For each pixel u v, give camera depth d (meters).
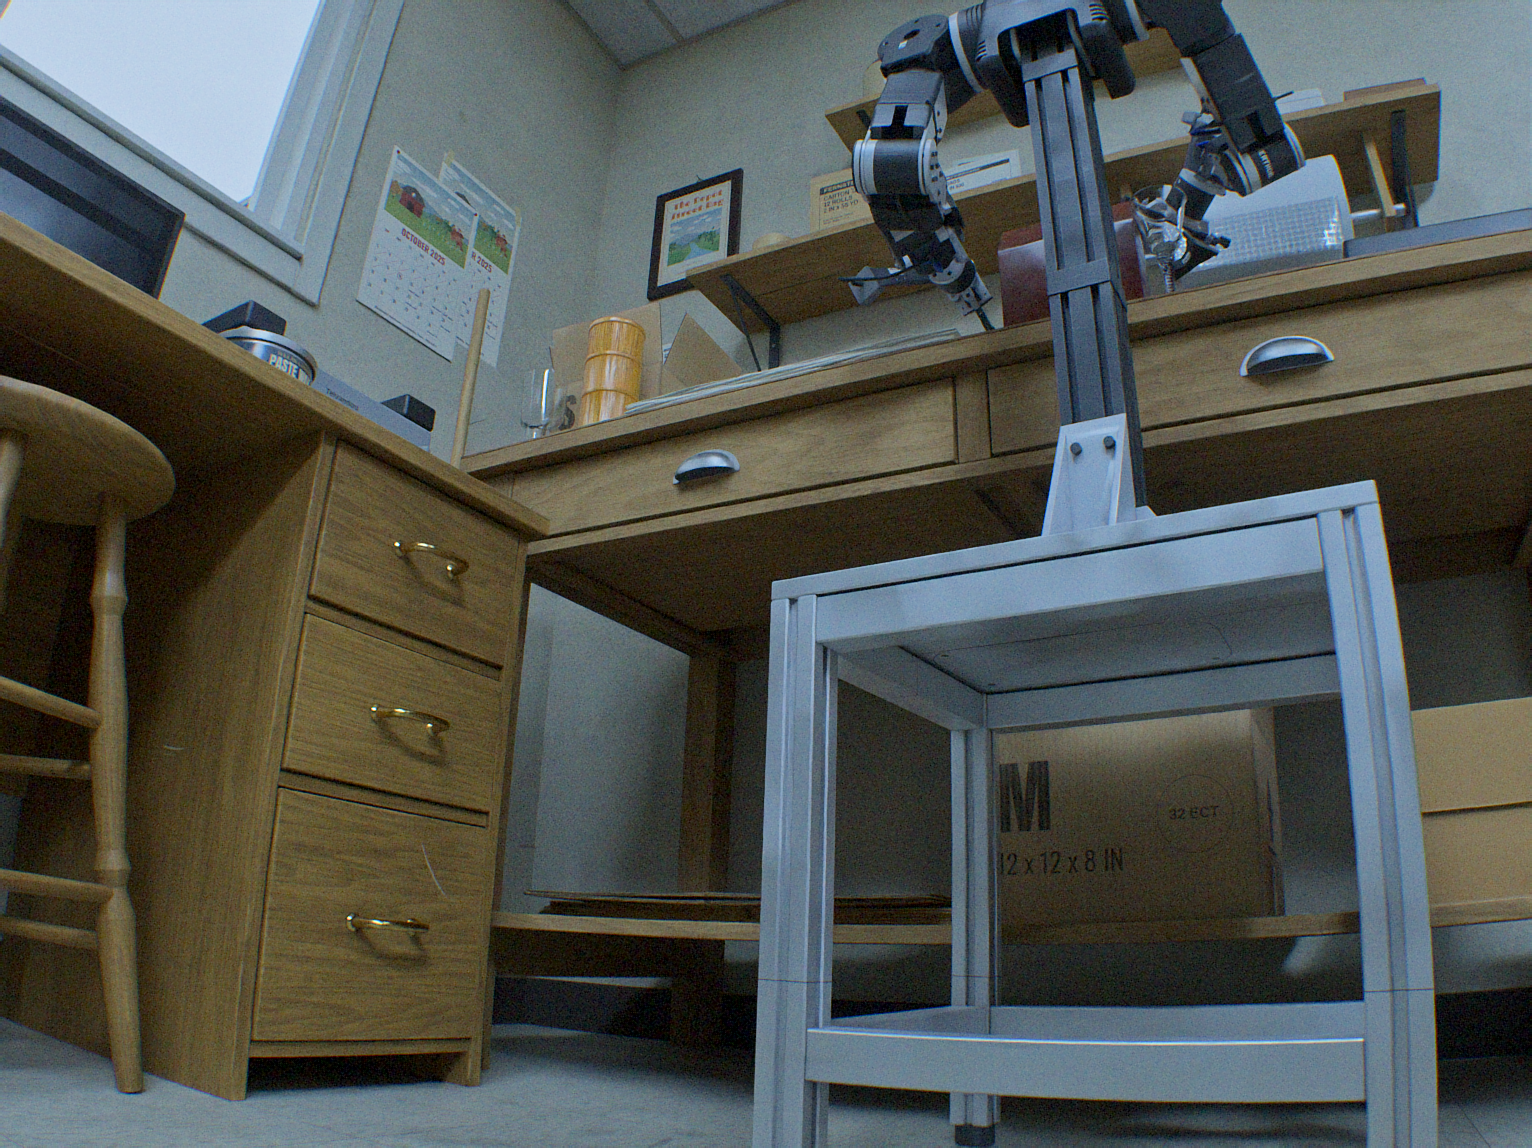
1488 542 1.509
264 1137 0.799
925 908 1.244
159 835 1.105
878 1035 0.689
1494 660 1.513
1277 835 1.239
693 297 2.585
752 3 2.791
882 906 1.312
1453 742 0.974
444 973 1.213
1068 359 0.971
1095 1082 0.606
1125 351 0.968
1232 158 1.108
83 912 1.144
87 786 1.214
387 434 1.228
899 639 0.797
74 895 0.869
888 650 0.927
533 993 2.162
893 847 1.911
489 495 1.377
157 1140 0.721
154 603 1.252
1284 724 1.651
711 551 1.597
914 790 1.927
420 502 1.294
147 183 1.601
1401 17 1.905
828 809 0.791
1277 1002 1.514
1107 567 0.706
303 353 1.171
